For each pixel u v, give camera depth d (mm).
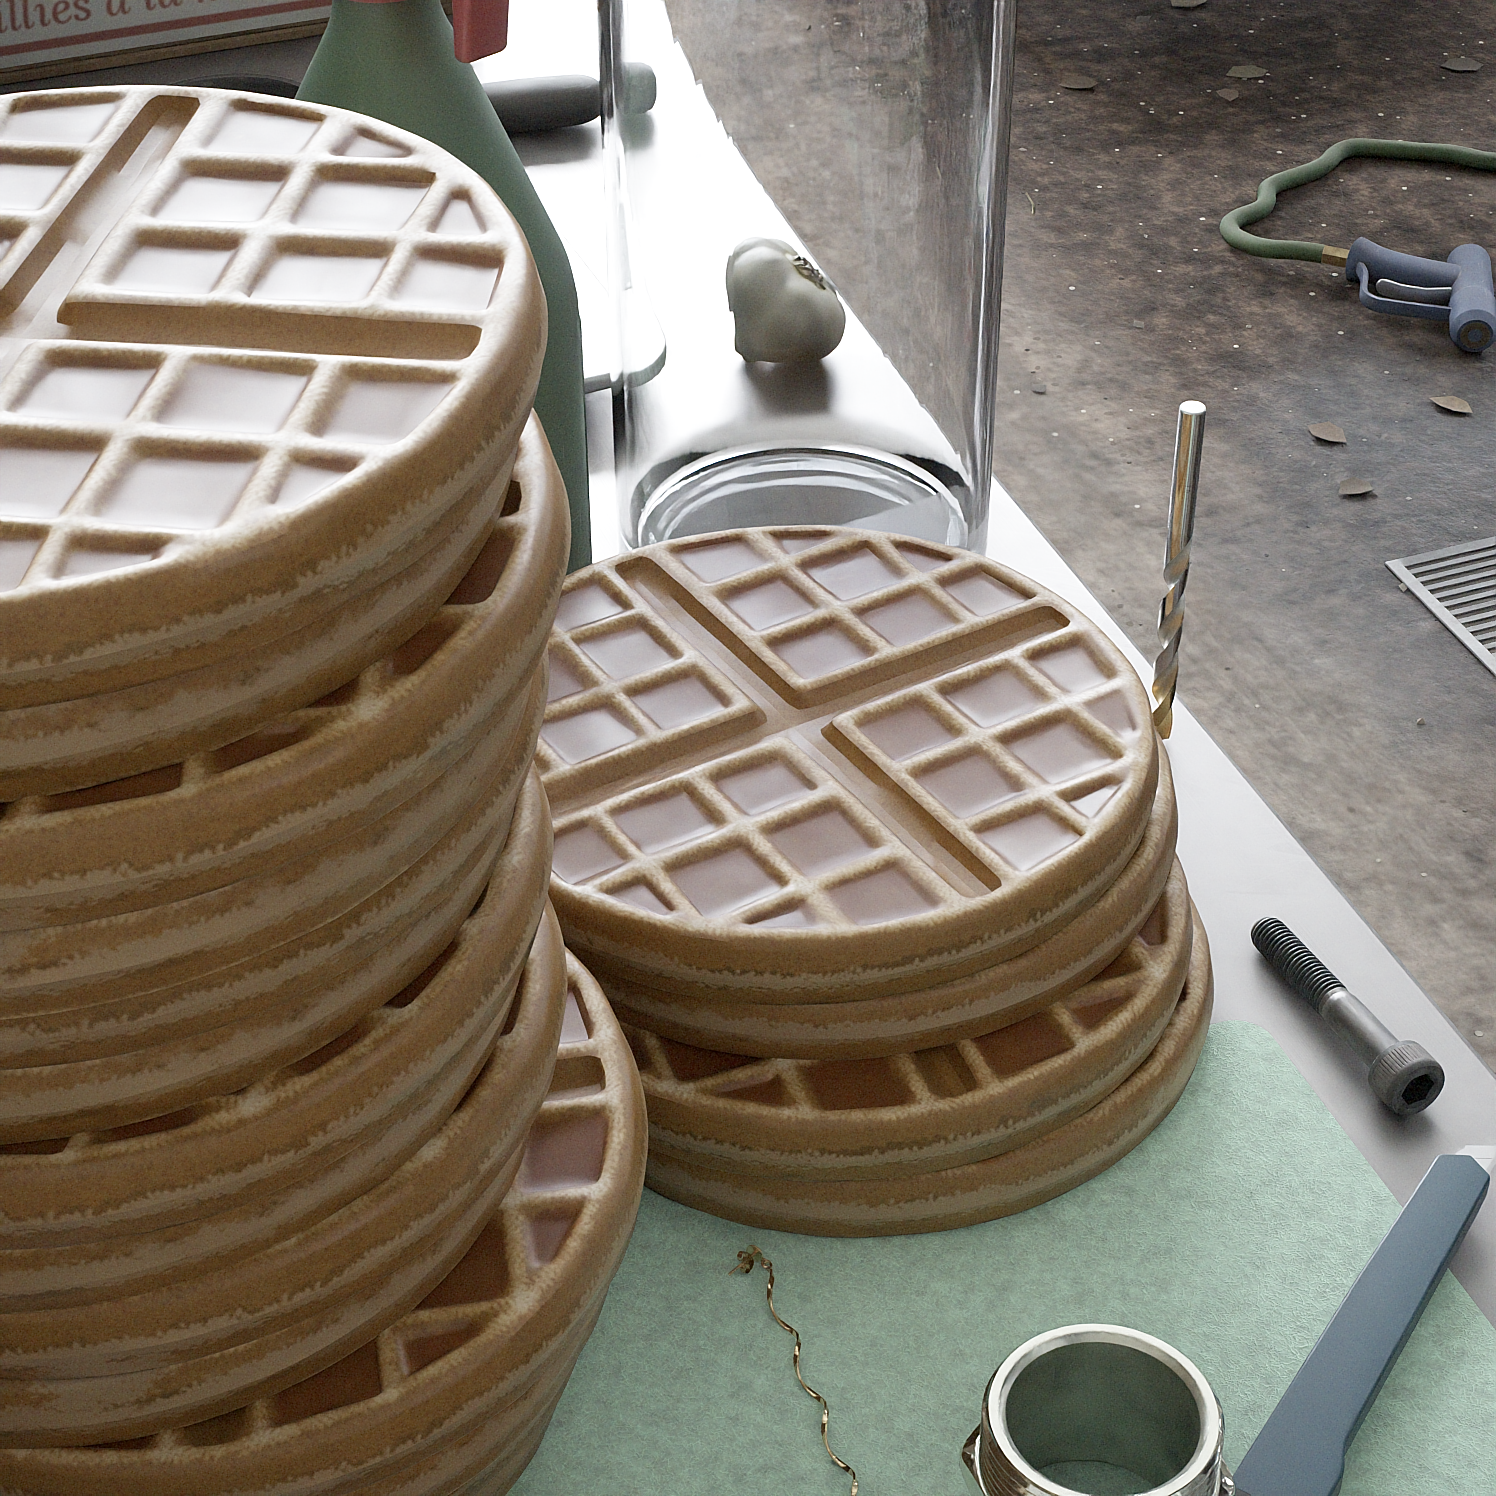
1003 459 2612
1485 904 2127
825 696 711
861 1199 653
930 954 638
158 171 521
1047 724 697
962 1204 657
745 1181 656
